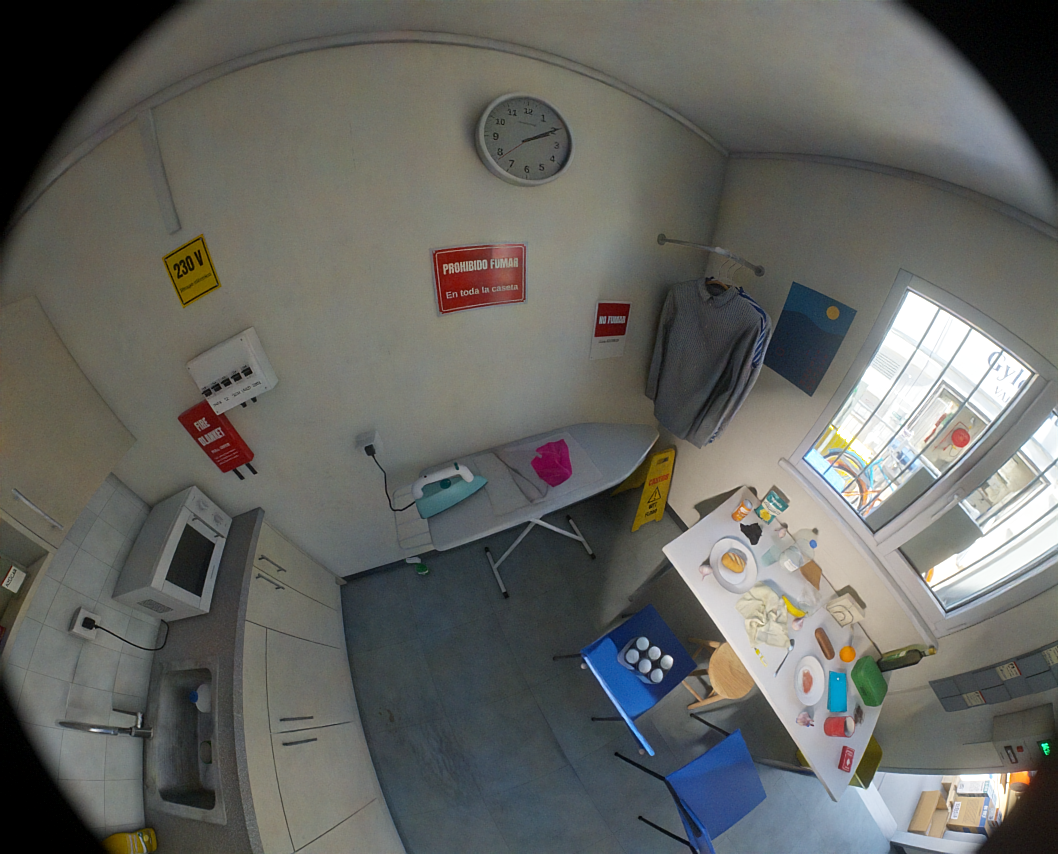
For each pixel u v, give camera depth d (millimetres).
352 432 831
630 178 574
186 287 221
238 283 322
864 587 559
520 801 612
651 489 1635
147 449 310
